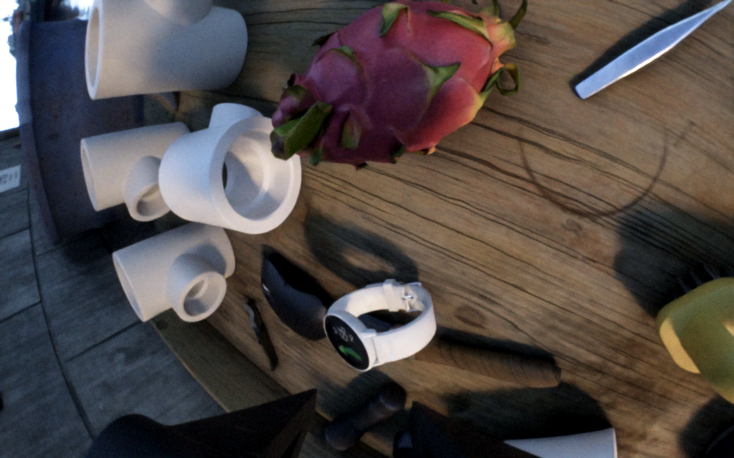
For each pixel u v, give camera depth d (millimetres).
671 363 128
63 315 400
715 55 72
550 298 167
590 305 154
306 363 338
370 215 218
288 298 256
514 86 141
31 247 504
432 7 101
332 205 233
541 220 157
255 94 238
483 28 100
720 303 81
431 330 175
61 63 301
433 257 202
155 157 271
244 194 242
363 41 97
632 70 100
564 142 137
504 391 207
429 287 212
